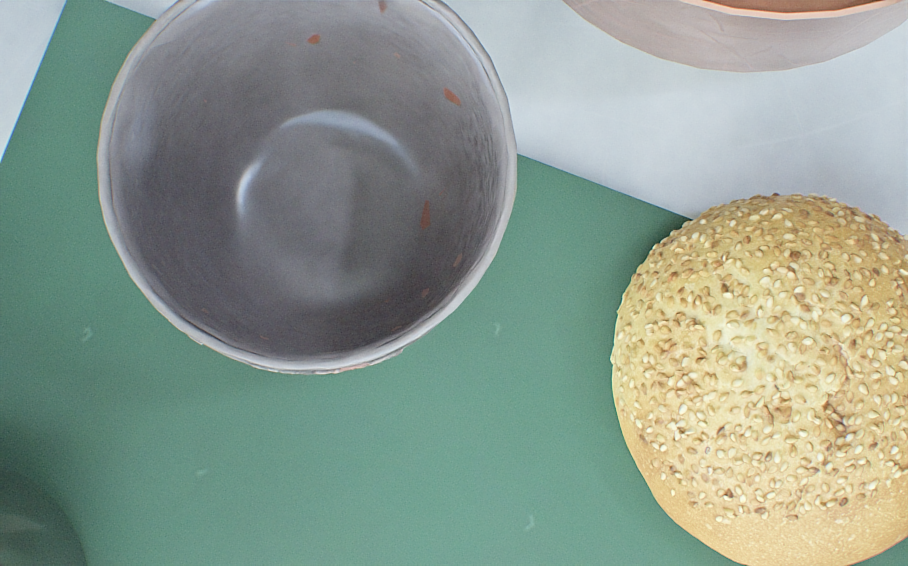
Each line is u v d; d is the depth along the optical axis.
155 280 0.396
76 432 0.457
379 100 0.448
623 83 0.469
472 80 0.404
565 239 0.461
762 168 0.467
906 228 0.465
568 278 0.460
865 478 0.424
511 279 0.460
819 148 0.467
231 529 0.455
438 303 0.400
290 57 0.438
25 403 0.458
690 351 0.426
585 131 0.468
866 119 0.468
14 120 0.469
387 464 0.456
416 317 0.425
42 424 0.458
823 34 0.414
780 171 0.467
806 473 0.423
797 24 0.400
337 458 0.457
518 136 0.468
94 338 0.459
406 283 0.446
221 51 0.424
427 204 0.450
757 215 0.435
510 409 0.457
